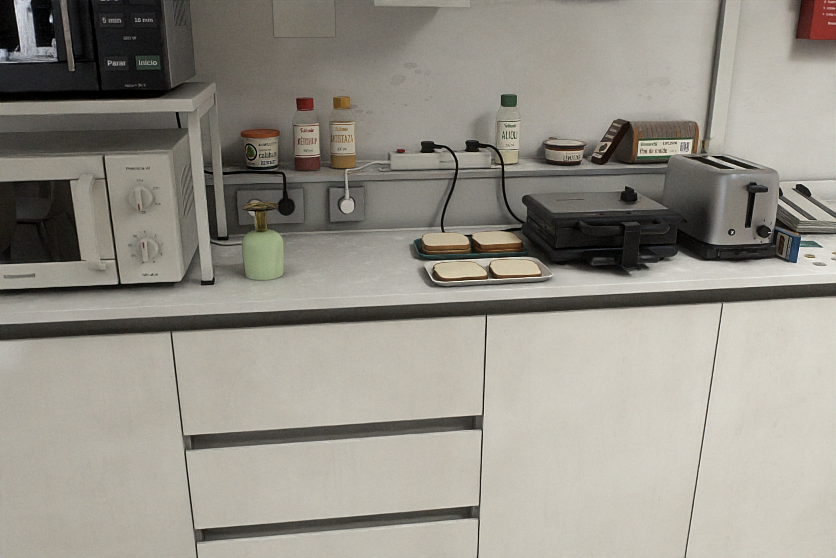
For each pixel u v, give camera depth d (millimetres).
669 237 1603
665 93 2026
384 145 1962
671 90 2025
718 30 1990
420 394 1528
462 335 1500
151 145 1450
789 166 2148
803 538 1807
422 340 1490
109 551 1542
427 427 1612
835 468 1751
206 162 1911
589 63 1970
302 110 1796
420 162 1846
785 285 1630
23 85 1280
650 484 1686
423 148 1855
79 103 1292
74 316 1354
